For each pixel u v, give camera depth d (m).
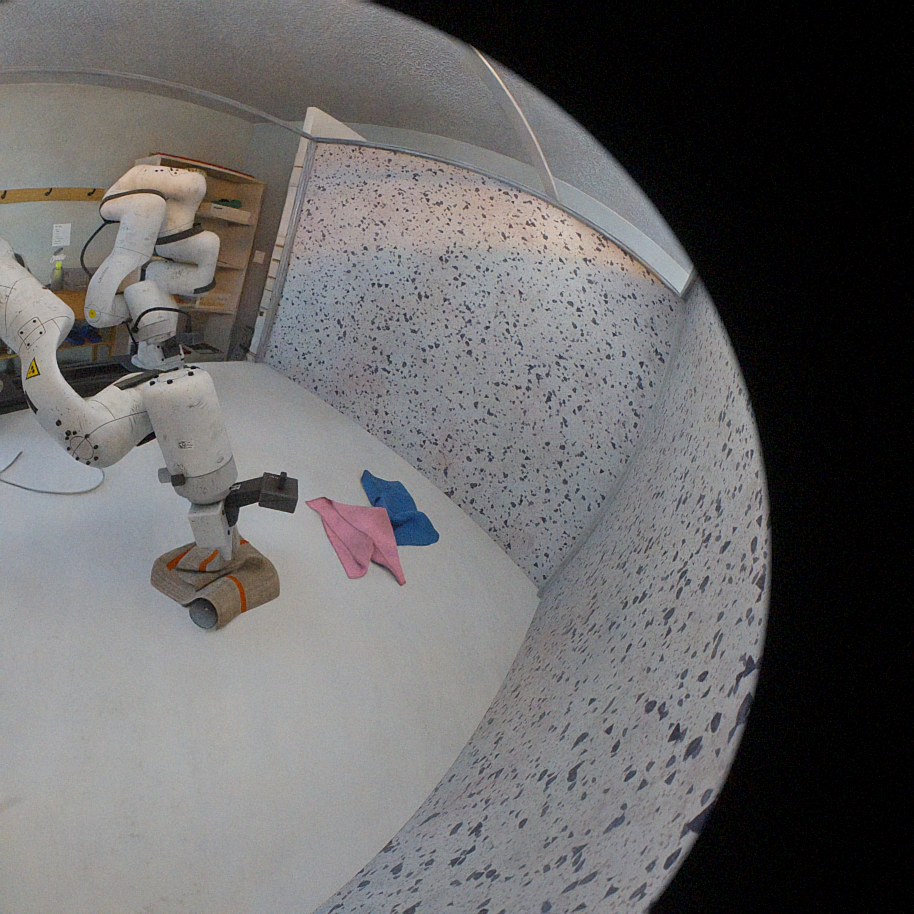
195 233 0.728
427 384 0.873
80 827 0.336
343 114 0.873
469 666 0.549
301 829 0.361
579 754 0.156
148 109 1.126
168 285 0.856
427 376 0.863
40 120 0.958
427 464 0.965
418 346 0.846
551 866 0.087
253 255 2.055
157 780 0.389
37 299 0.368
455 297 0.681
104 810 0.355
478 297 0.625
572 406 0.527
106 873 0.304
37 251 1.663
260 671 0.505
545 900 0.065
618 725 0.126
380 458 0.993
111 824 0.345
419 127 0.669
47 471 0.719
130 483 0.728
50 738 0.400
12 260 0.362
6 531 0.601
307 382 1.230
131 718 0.436
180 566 0.588
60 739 0.402
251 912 0.286
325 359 1.132
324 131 0.696
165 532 0.654
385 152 0.549
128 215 0.584
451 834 0.244
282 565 0.644
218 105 1.144
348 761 0.426
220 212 1.743
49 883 0.283
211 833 0.352
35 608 0.516
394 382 0.960
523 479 0.718
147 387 0.389
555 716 0.248
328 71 0.467
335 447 0.976
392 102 0.543
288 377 1.291
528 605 0.690
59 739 0.402
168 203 0.652
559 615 0.475
